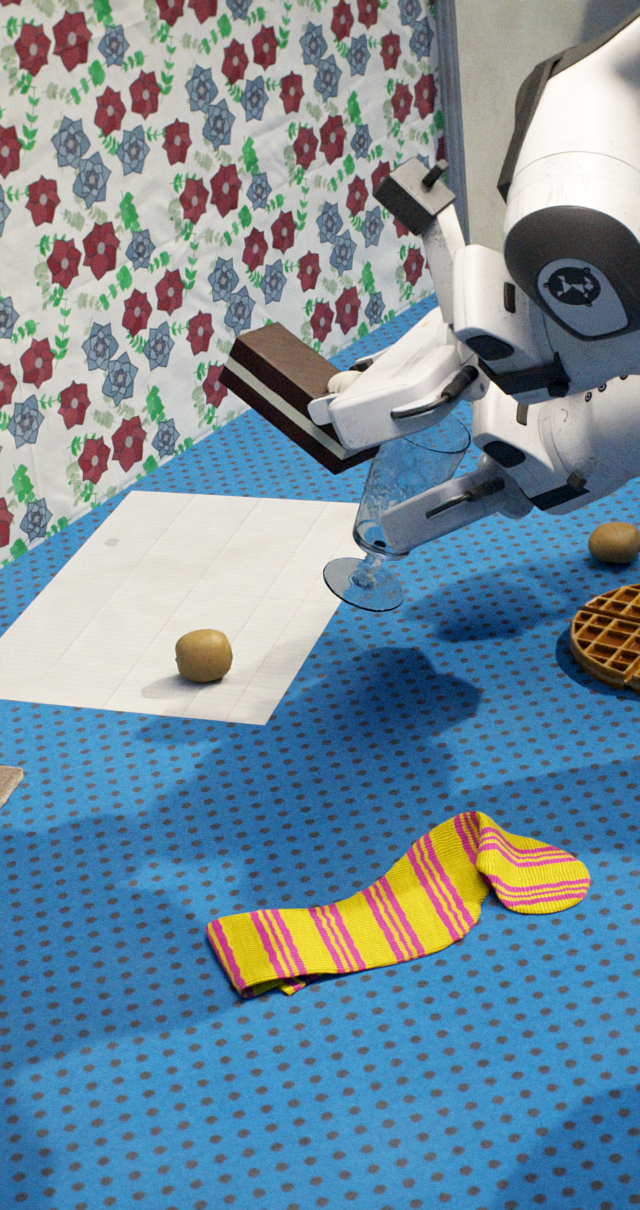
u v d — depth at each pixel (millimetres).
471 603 1730
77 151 1846
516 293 1224
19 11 1736
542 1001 1240
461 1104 1161
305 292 2236
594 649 1614
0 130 1749
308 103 2162
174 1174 1128
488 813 1436
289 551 1855
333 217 2254
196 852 1424
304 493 1971
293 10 2100
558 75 1180
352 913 1337
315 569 1816
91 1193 1118
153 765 1536
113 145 1890
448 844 1390
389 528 1491
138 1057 1225
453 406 1250
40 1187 1126
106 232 1909
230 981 1286
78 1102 1191
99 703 1629
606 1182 1091
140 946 1328
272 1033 1235
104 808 1487
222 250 2081
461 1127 1143
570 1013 1227
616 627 1644
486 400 1450
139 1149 1149
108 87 1865
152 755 1549
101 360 1944
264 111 2094
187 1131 1160
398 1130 1146
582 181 1123
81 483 1957
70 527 1947
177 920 1352
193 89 1980
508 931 1308
